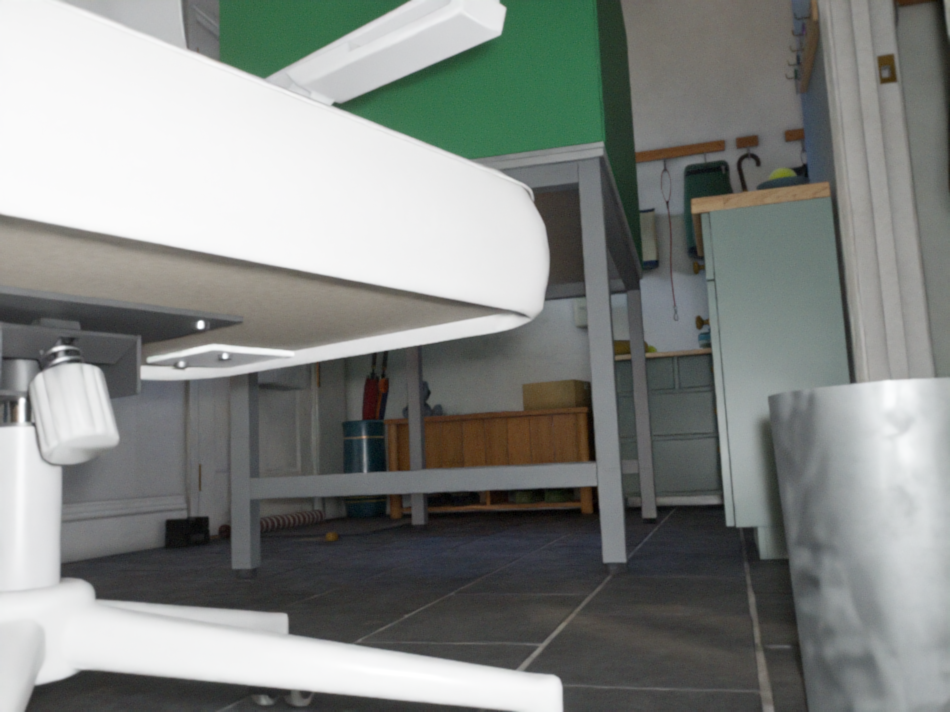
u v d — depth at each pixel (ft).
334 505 14.021
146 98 1.115
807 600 2.313
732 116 13.613
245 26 6.914
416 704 2.800
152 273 1.476
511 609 4.527
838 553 2.203
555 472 5.935
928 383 2.105
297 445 13.175
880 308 5.708
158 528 9.701
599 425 5.896
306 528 11.476
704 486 11.951
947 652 2.050
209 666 1.755
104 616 1.775
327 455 14.069
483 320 2.070
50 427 1.644
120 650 1.748
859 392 2.170
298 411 13.255
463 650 3.592
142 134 1.104
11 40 0.989
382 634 3.995
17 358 1.827
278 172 1.273
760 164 13.211
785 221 6.336
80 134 1.039
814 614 2.285
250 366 2.624
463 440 12.915
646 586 5.108
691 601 4.521
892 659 2.102
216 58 11.795
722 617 4.033
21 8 1.014
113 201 1.074
